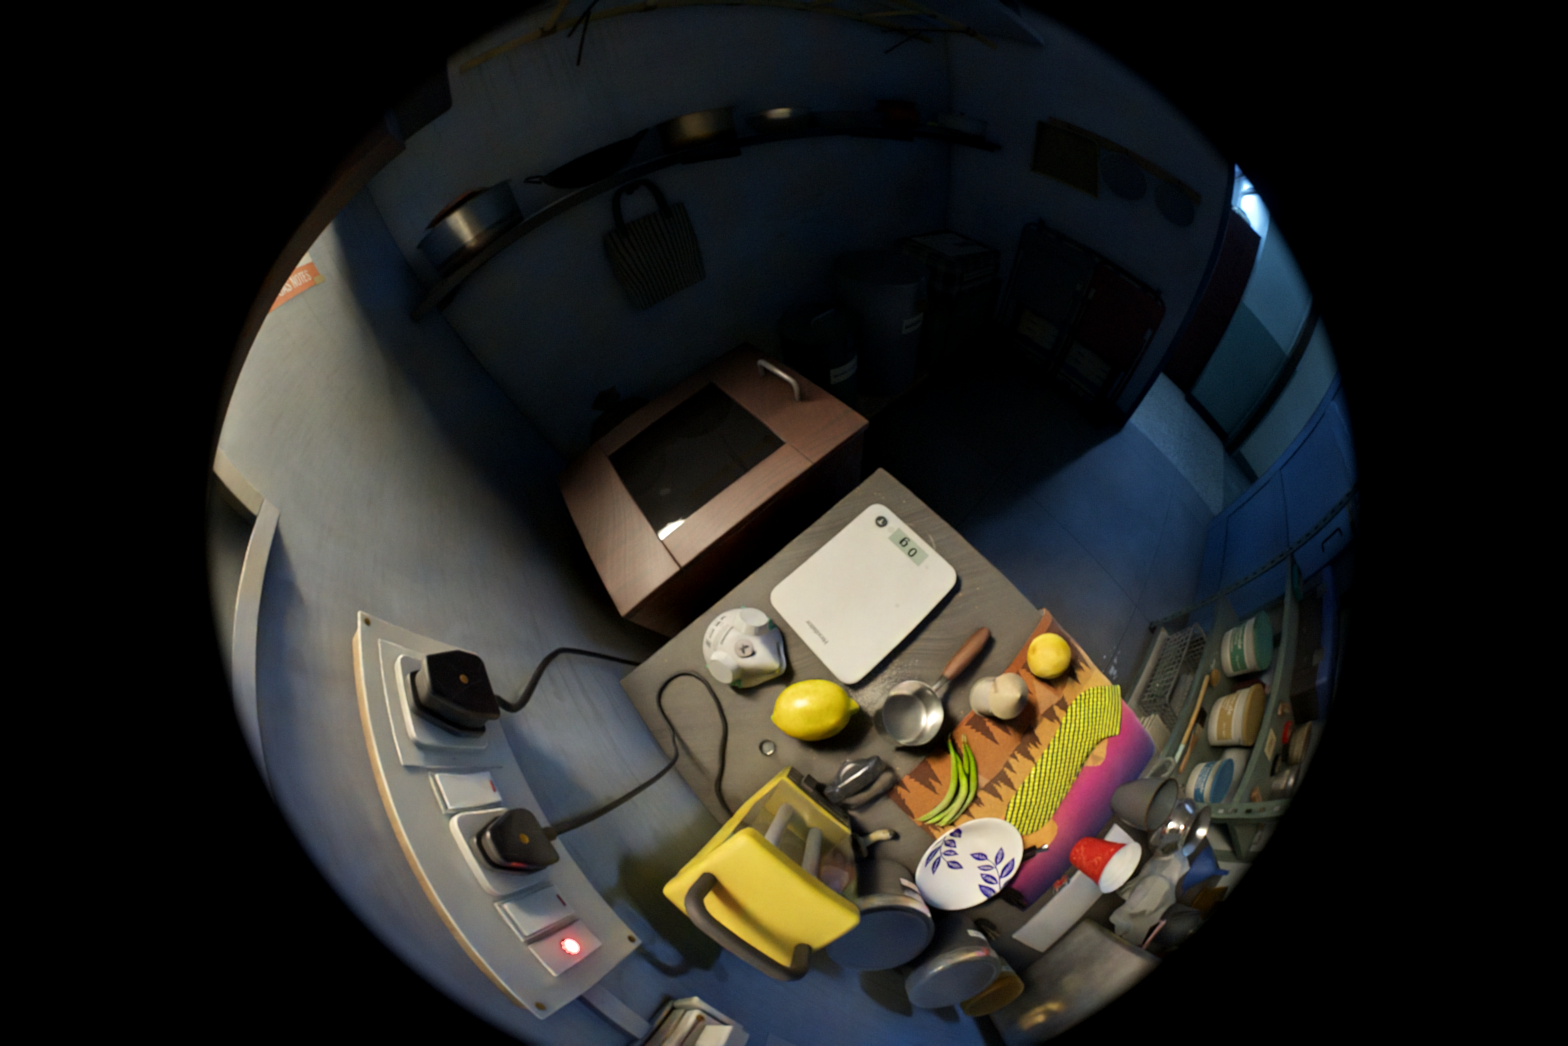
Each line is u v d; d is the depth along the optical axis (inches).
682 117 16.85
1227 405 41.87
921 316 48.92
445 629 8.38
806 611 18.52
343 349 5.73
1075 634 41.92
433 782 3.53
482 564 13.18
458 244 13.49
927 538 20.08
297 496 3.01
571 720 11.99
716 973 4.68
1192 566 39.97
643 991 2.67
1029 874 9.76
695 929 6.44
